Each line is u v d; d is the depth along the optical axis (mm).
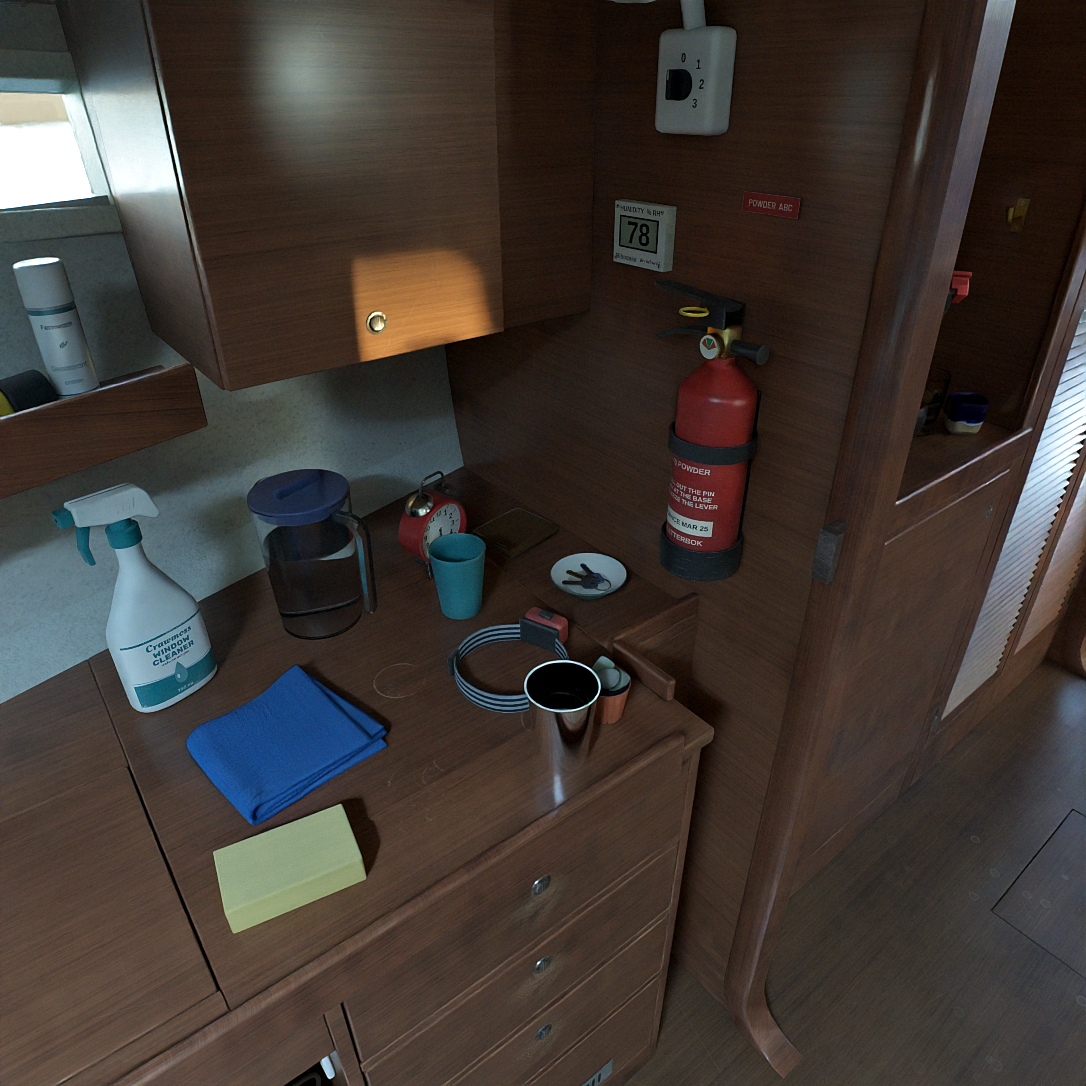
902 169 629
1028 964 1386
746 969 1214
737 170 770
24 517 882
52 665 930
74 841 724
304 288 754
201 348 774
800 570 877
